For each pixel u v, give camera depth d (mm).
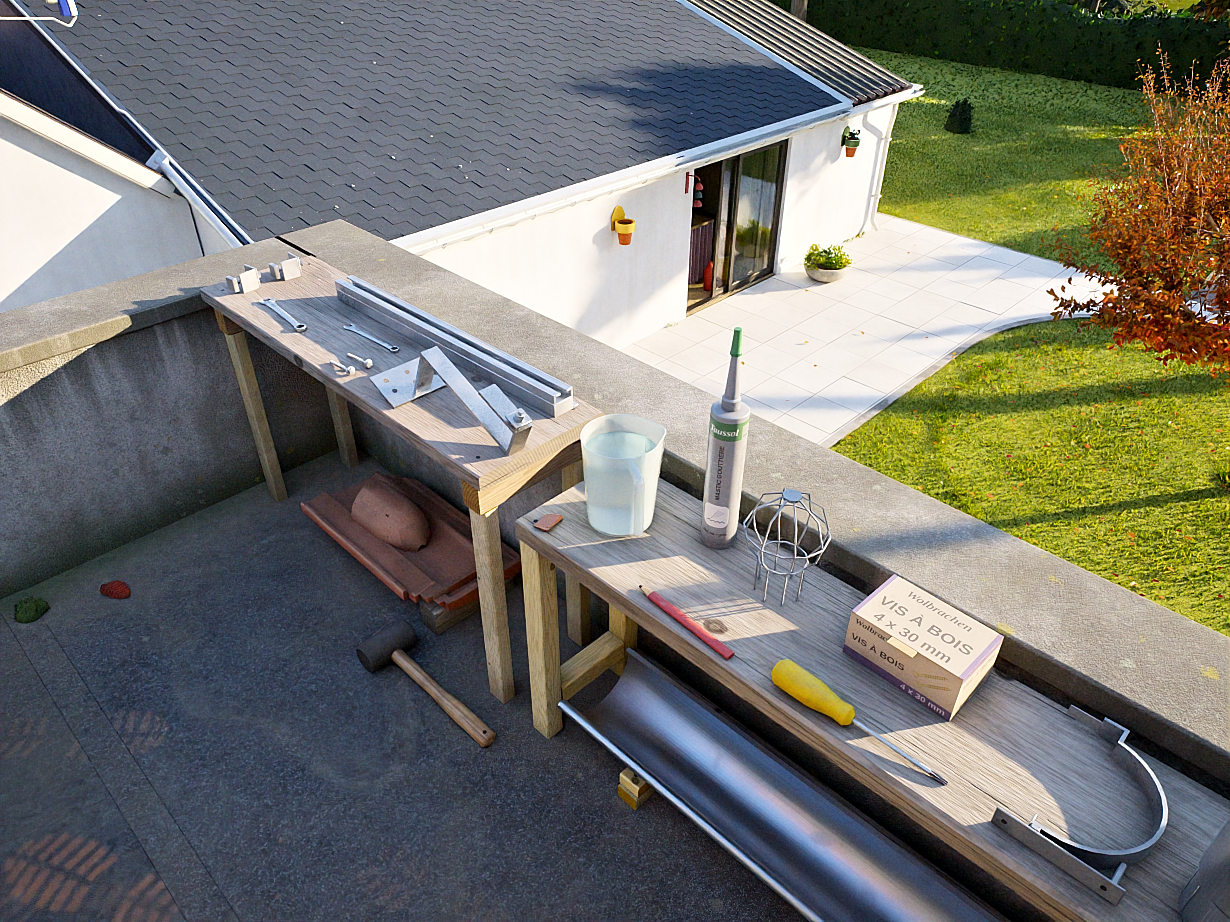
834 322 11749
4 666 1612
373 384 1389
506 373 1396
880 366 10753
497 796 1396
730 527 1175
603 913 1244
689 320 11779
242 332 1781
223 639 1669
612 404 1426
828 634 1067
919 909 1200
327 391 2027
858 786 1339
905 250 13859
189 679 1588
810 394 10198
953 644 962
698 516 1253
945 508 1206
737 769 1381
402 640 1606
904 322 11750
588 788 1409
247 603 1748
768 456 1307
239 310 1661
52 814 1367
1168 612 1044
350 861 1306
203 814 1368
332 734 1492
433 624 1668
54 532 1774
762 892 1270
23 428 1651
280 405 2030
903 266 13332
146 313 1715
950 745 936
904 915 1205
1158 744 931
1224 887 729
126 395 1765
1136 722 939
